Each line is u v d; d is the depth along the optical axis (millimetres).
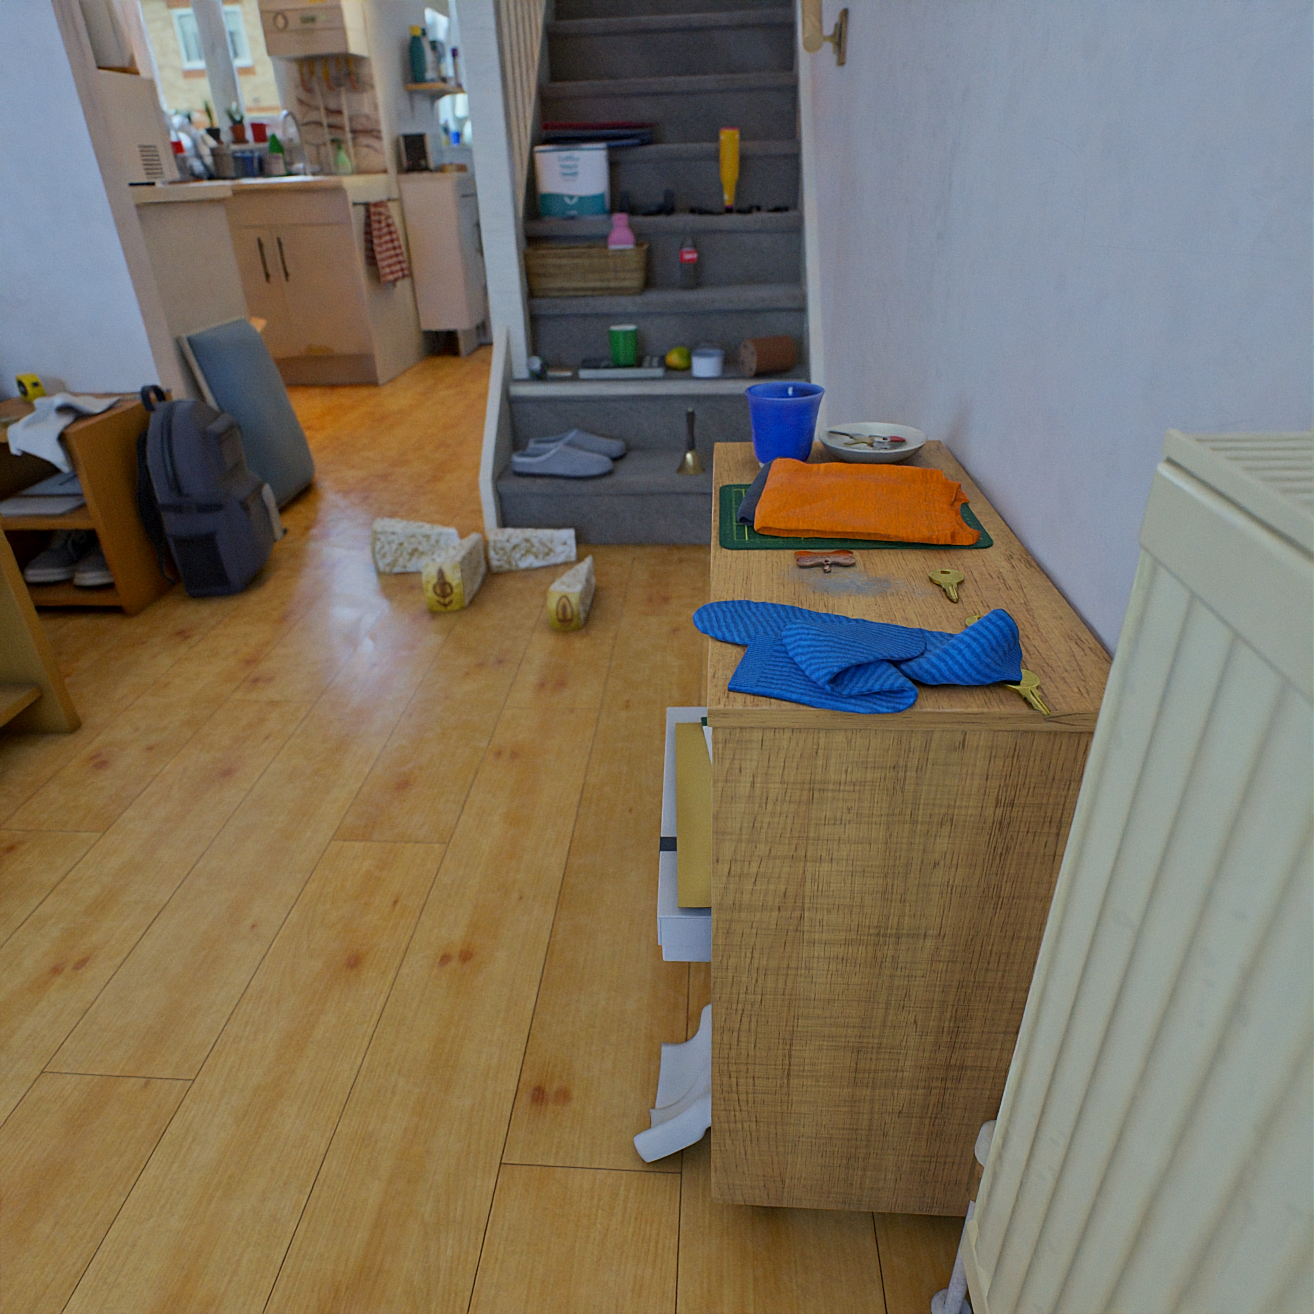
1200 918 339
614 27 2968
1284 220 428
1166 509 364
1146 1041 392
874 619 662
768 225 2617
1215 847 339
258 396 2653
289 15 3928
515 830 1401
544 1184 911
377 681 1827
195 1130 975
